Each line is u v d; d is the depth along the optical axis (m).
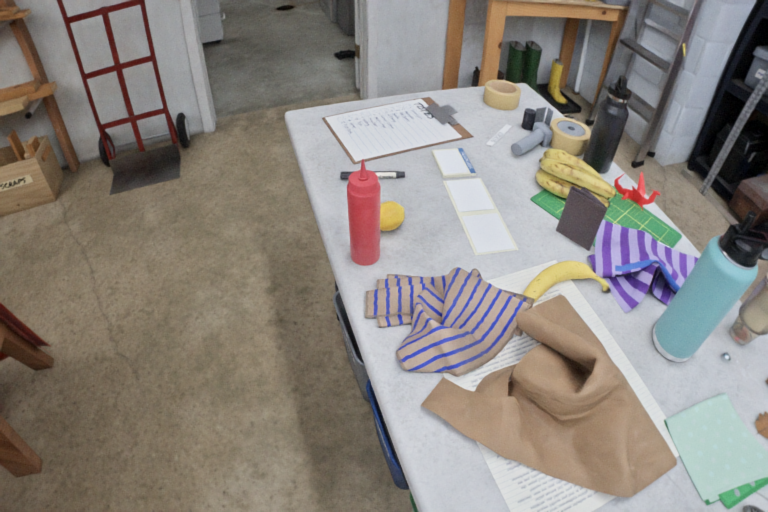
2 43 1.732
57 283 1.700
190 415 1.339
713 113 2.092
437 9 2.434
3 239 1.889
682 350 0.631
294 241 1.901
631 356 0.672
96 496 1.103
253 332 1.579
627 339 0.696
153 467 1.198
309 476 1.223
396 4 2.348
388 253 0.832
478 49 2.699
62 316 1.579
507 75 2.760
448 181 0.982
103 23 1.874
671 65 1.930
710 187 2.270
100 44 1.941
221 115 2.665
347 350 1.429
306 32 3.713
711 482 0.502
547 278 0.751
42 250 1.839
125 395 1.366
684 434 0.559
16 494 1.077
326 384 1.444
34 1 1.670
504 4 2.012
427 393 0.638
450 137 1.104
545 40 2.775
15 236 1.906
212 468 1.219
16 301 1.615
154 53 1.903
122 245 1.871
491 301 0.734
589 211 0.796
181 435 1.286
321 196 0.944
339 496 1.183
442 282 0.777
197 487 1.170
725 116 2.227
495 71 2.280
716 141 2.163
